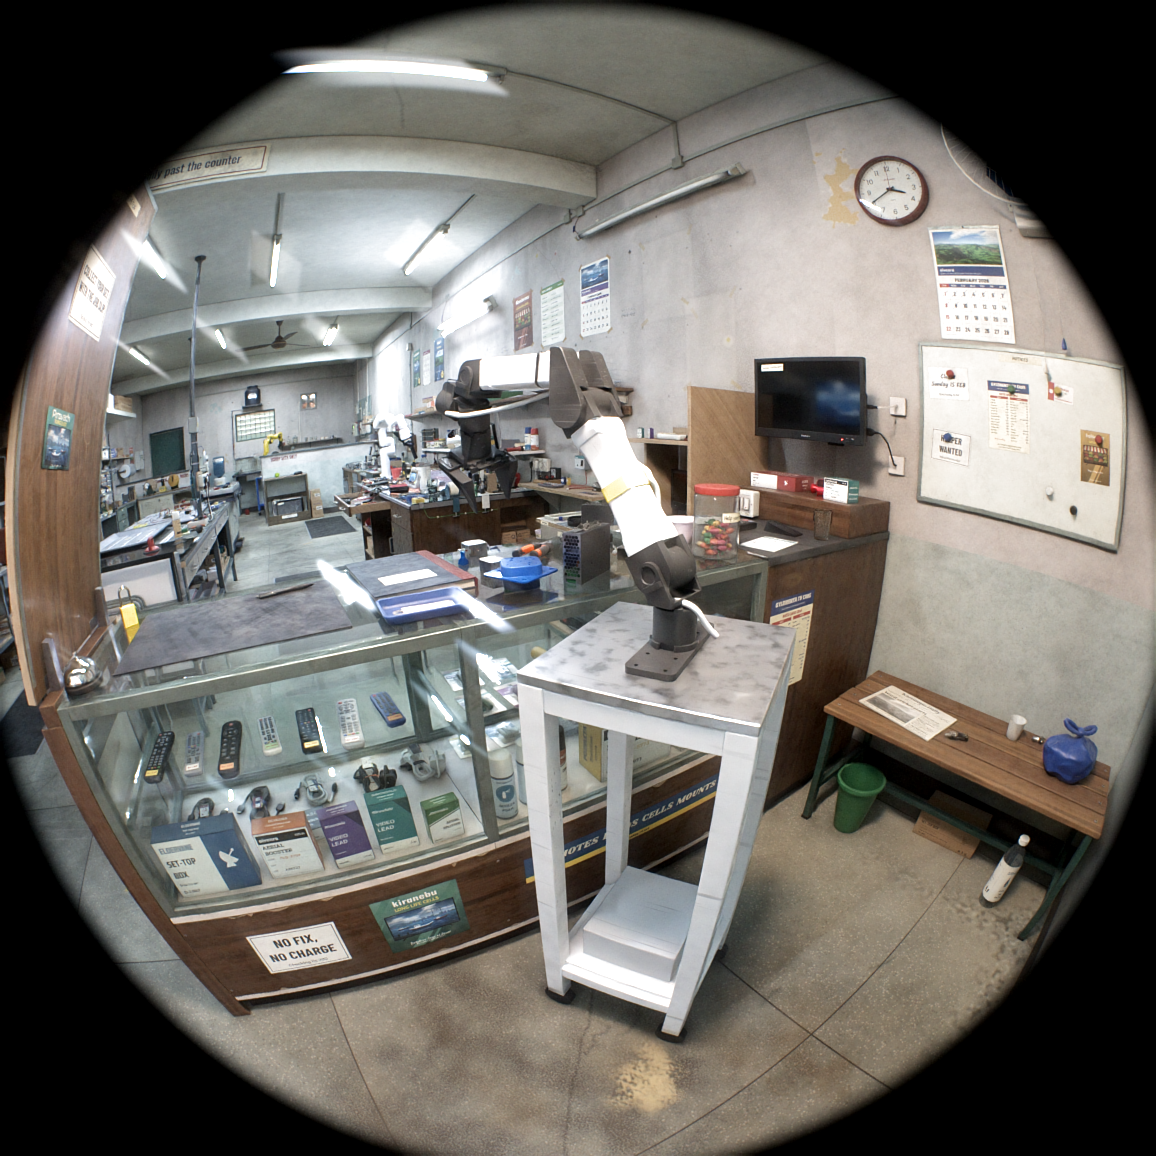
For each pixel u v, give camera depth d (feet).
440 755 4.124
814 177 4.534
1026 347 3.212
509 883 3.525
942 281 3.761
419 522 10.296
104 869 3.464
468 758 4.325
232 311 12.951
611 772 3.392
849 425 4.705
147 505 20.664
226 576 12.403
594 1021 3.007
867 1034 2.416
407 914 3.112
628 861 4.178
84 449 2.228
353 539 20.151
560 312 9.965
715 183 5.678
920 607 4.993
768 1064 2.405
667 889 3.250
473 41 3.606
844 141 3.928
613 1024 2.971
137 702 1.935
